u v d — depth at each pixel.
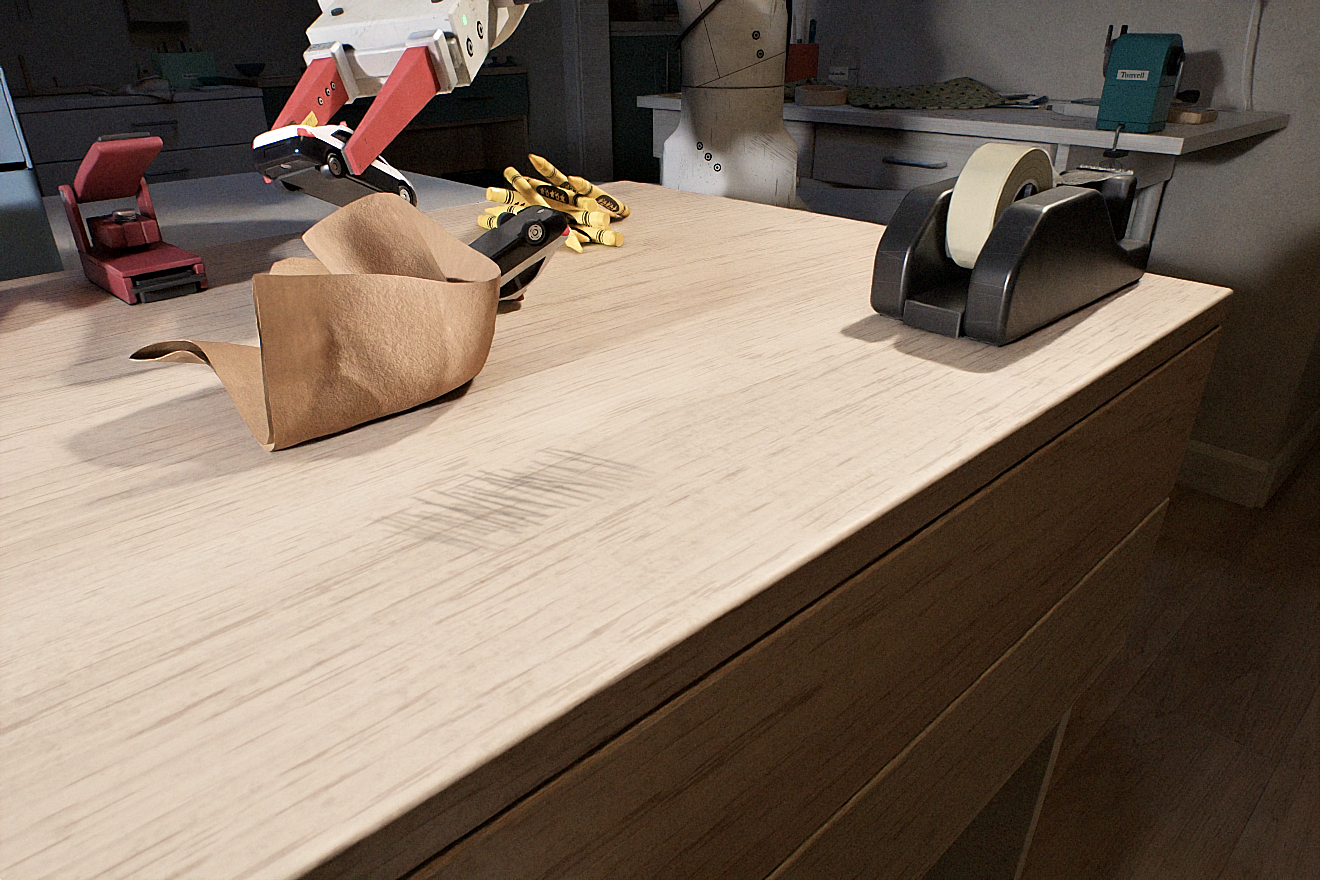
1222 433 1.677
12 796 0.134
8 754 0.142
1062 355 0.310
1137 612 1.375
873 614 0.229
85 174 0.375
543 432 0.255
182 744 0.144
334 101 0.379
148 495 0.222
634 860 0.186
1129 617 0.467
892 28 1.927
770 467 0.233
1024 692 0.365
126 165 0.377
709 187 0.889
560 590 0.183
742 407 0.270
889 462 0.235
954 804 0.348
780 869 0.246
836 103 1.551
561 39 2.786
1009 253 0.303
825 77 2.098
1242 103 1.483
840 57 2.050
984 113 1.408
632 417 0.264
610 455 0.241
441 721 0.148
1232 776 1.069
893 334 0.333
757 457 0.239
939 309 0.326
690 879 0.208
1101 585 0.397
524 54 2.956
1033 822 0.562
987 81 1.806
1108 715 1.169
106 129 2.126
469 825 0.144
